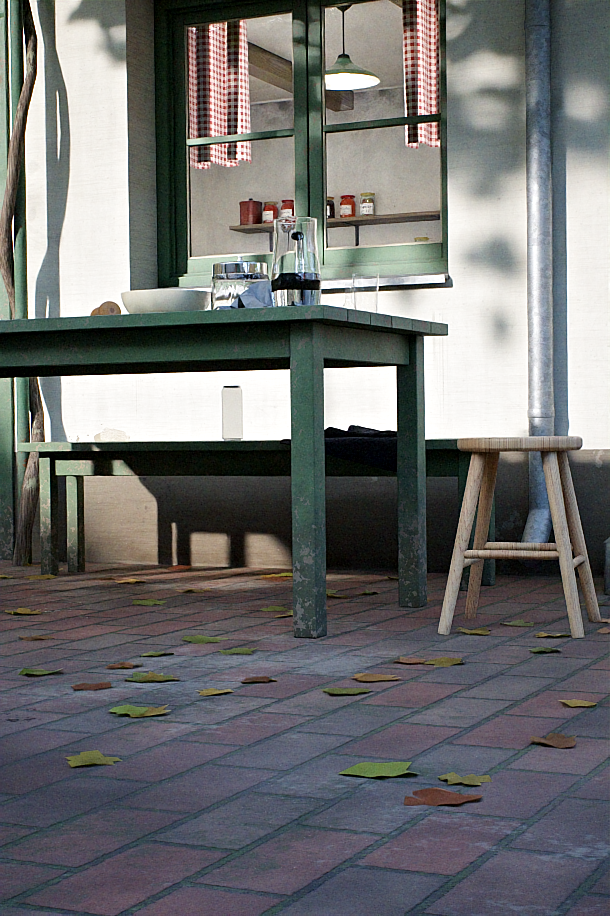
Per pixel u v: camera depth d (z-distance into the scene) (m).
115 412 5.591
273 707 2.675
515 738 2.386
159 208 5.713
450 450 4.542
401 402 4.120
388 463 4.536
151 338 3.723
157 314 3.636
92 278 5.619
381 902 1.573
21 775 2.172
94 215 5.610
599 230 4.826
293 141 5.521
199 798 2.024
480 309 4.996
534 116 4.808
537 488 4.832
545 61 4.806
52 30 5.668
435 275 5.022
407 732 2.442
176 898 1.595
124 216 5.556
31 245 5.729
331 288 5.218
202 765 2.221
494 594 4.418
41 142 5.699
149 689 2.876
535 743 2.347
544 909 1.544
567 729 2.452
